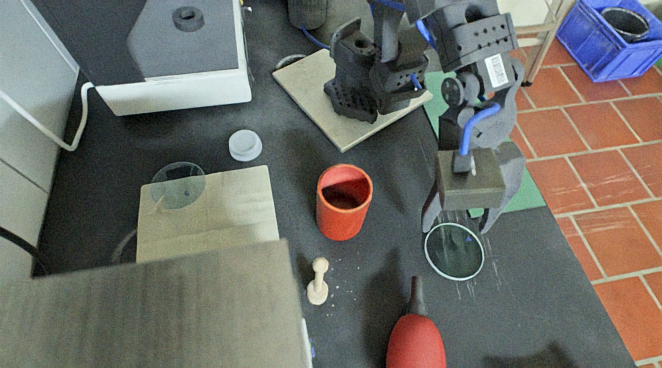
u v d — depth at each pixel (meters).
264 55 0.539
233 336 0.125
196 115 0.476
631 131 1.618
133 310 0.128
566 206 1.407
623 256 1.310
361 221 0.366
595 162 1.521
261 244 0.142
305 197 0.419
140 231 0.387
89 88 0.493
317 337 0.343
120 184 0.419
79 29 0.348
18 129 0.374
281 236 0.394
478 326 0.353
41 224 0.399
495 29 0.263
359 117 0.459
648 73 1.819
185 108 0.481
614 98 1.720
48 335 0.123
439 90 0.510
